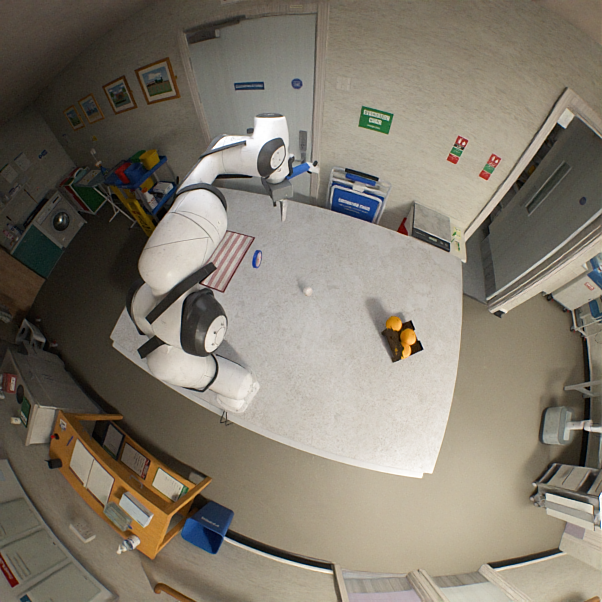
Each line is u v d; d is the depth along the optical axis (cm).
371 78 78.0
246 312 106.6
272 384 92.8
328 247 122.2
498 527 95.6
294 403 89.4
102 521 60.9
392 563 99.4
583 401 135.8
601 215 56.0
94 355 180.8
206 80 99.6
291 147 141.2
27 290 191.6
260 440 157.3
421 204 140.2
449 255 121.8
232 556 89.9
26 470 46.8
